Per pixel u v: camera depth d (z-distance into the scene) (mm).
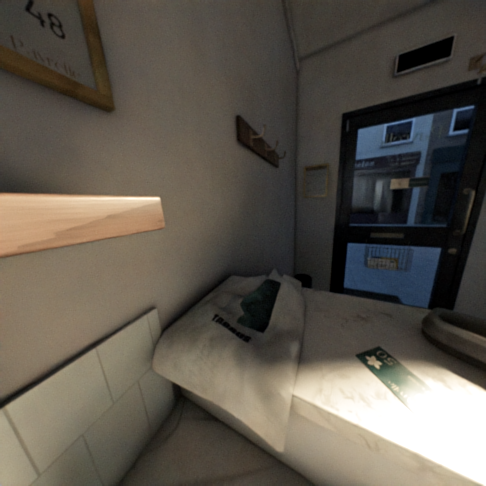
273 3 853
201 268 437
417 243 1450
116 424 256
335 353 262
